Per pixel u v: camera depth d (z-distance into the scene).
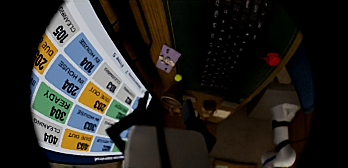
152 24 0.211
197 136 0.106
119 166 1.574
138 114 0.111
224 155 0.696
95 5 0.082
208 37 0.182
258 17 0.091
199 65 0.296
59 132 0.075
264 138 0.656
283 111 0.300
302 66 0.079
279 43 0.107
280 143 0.244
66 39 0.066
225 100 0.406
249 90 0.293
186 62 0.306
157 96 0.724
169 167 0.064
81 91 0.121
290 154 0.147
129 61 0.228
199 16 0.158
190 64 0.308
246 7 0.086
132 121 0.108
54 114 0.069
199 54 0.257
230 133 0.790
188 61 0.299
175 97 0.390
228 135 0.785
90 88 0.140
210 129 0.818
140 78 0.294
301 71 0.086
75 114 0.112
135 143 0.077
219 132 0.820
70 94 0.100
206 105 0.481
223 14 0.119
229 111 0.514
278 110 0.337
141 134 0.086
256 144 0.656
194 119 0.136
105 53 0.152
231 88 0.331
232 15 0.113
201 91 0.436
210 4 0.114
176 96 0.393
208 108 0.480
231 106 0.430
